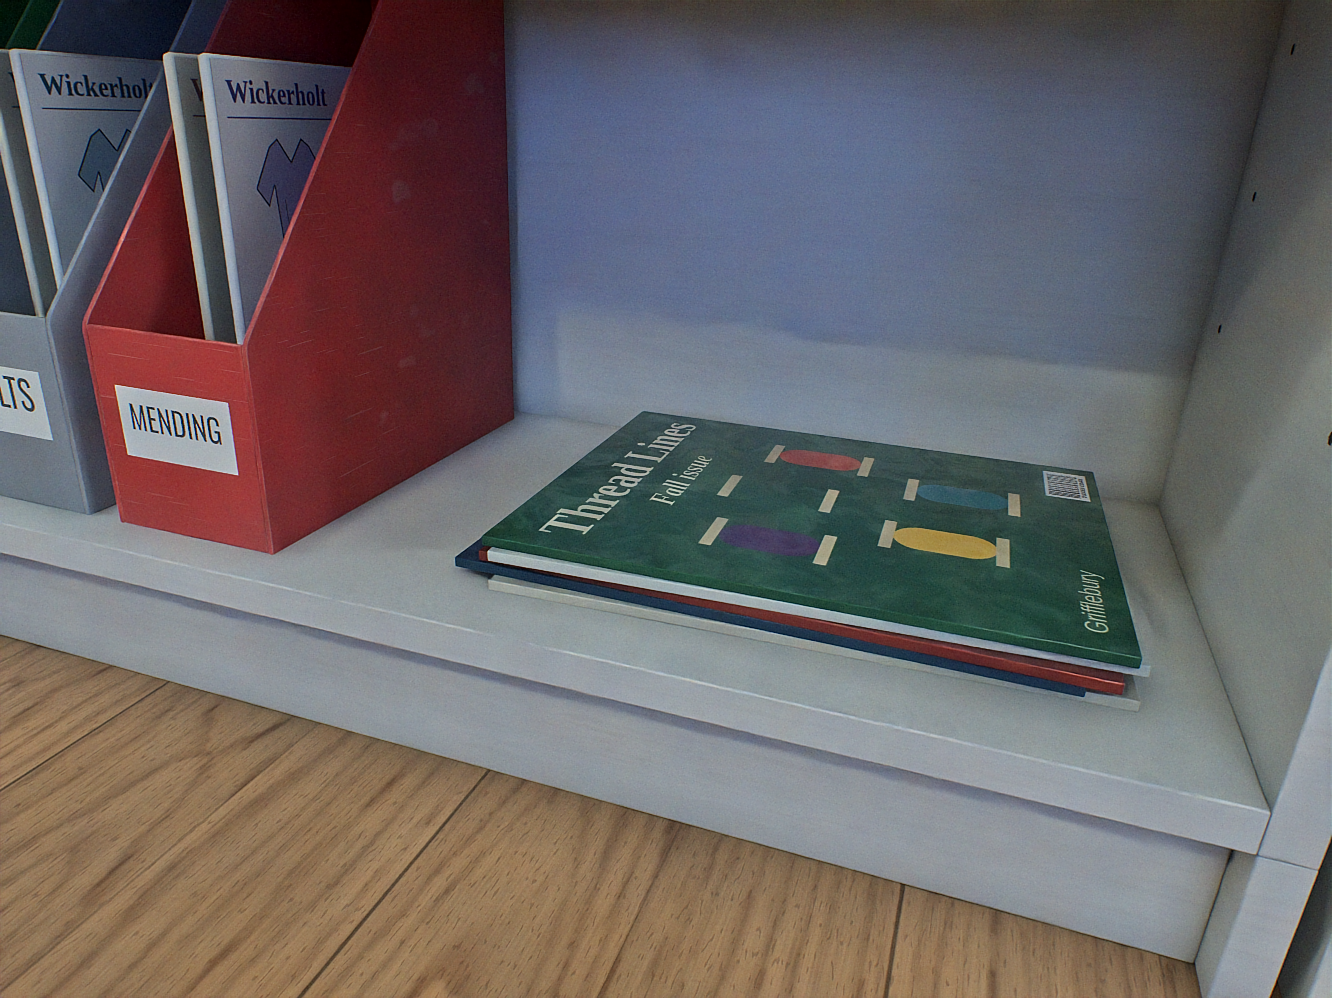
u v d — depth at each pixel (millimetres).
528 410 669
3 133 469
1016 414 558
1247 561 368
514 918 359
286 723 466
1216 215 489
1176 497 506
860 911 369
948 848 369
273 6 508
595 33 563
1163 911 348
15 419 470
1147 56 476
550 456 586
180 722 464
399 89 477
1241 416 409
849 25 516
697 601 392
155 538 455
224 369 414
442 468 559
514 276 636
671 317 609
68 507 480
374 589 416
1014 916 370
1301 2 424
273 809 409
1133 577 457
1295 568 316
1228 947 322
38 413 463
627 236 600
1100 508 473
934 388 568
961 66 505
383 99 466
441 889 371
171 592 440
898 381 574
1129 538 502
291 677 462
